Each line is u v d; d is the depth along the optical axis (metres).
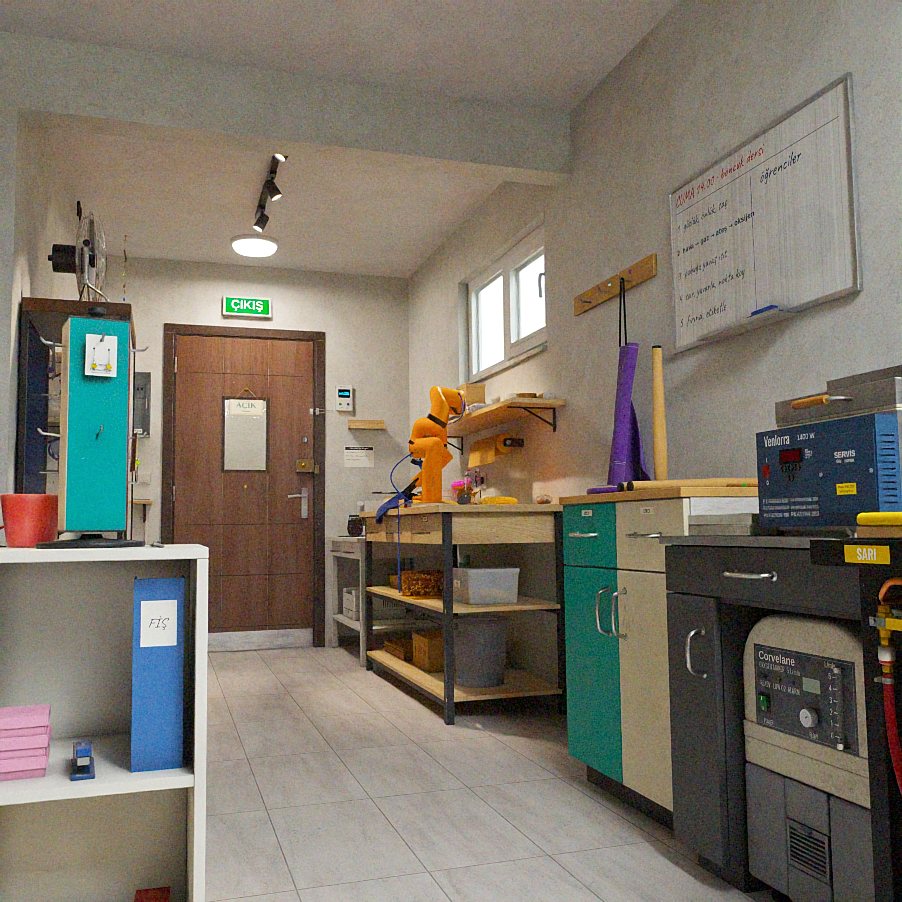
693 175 3.005
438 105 3.784
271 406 6.194
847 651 1.681
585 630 2.754
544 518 3.932
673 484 2.536
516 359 4.478
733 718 1.990
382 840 2.339
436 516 3.860
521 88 3.749
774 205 2.609
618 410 3.243
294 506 6.186
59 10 3.146
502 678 3.983
